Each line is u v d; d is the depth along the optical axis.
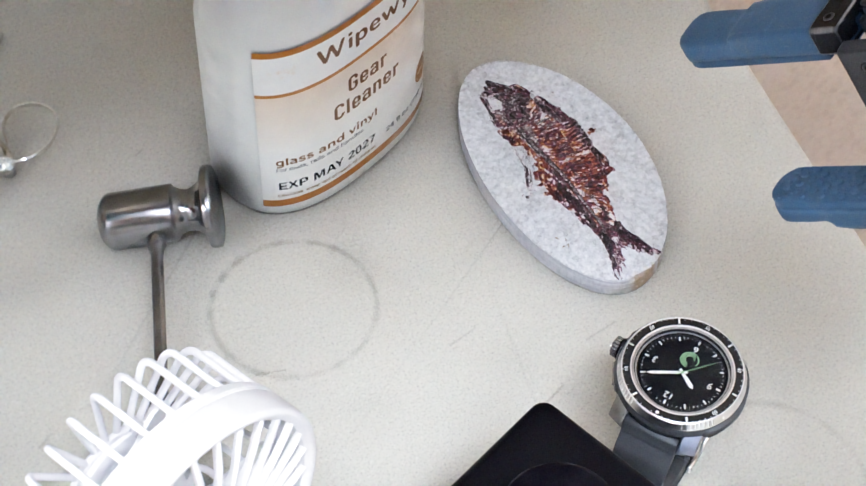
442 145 0.888
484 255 0.854
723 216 0.872
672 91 0.912
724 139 0.897
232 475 0.581
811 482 0.796
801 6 0.636
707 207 0.875
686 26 0.936
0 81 0.898
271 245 0.852
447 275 0.847
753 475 0.797
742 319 0.841
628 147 0.880
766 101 0.912
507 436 0.696
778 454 0.803
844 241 0.867
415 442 0.799
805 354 0.832
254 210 0.863
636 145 0.880
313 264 0.847
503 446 0.694
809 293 0.850
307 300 0.837
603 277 0.838
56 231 0.851
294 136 0.817
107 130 0.885
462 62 0.917
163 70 0.906
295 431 0.610
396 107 0.860
